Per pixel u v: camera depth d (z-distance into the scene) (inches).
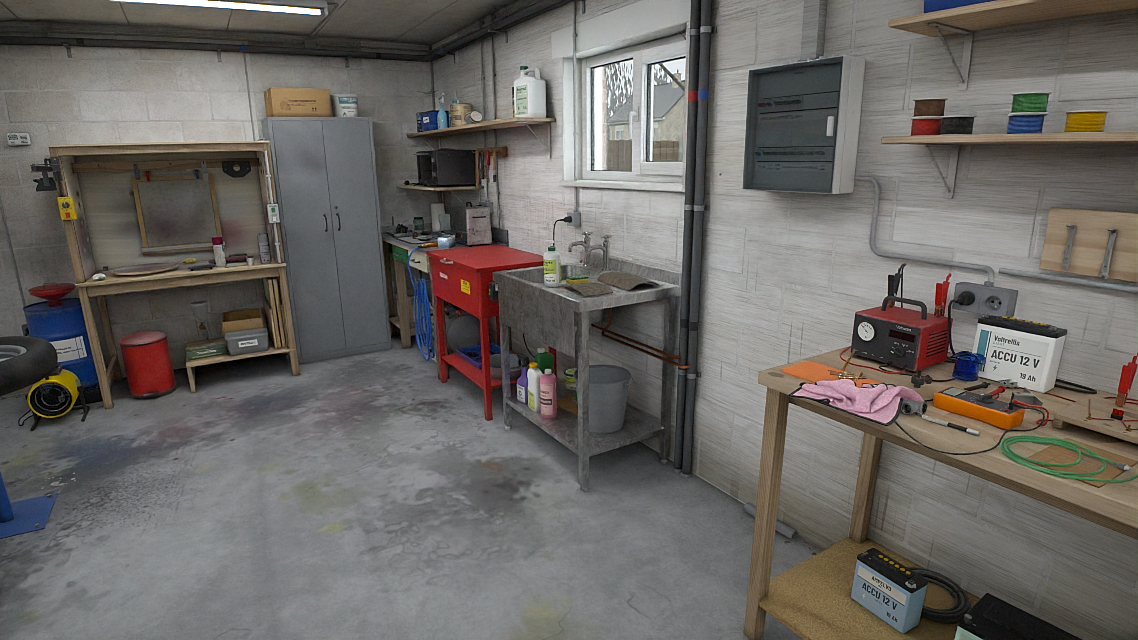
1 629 74.10
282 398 152.46
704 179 97.88
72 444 127.03
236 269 153.77
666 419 114.55
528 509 102.50
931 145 63.00
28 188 147.84
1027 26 57.64
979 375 60.91
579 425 104.89
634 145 119.78
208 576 85.53
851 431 82.67
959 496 70.90
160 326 170.86
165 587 83.04
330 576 85.81
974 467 49.18
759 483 68.27
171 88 159.44
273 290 166.97
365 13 150.20
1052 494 41.58
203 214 164.20
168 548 91.84
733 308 98.39
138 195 155.04
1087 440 46.72
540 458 120.20
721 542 92.62
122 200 154.25
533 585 83.82
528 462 118.66
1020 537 65.42
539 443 126.62
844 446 83.99
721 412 104.45
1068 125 51.00
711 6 90.97
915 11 66.65
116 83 152.71
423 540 94.21
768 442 66.21
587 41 121.09
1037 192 59.34
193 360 157.04
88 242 149.73
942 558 73.75
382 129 191.22
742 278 95.75
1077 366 58.57
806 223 83.92
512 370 138.87
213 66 163.40
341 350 183.76
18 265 150.19
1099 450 44.71
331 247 175.47
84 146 132.35
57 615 77.01
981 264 65.11
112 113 153.75
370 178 176.84
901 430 51.08
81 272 137.37
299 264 171.86
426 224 205.88
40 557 88.94
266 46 165.64
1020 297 62.23
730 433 103.30
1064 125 56.37
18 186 146.69
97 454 122.55
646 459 119.14
